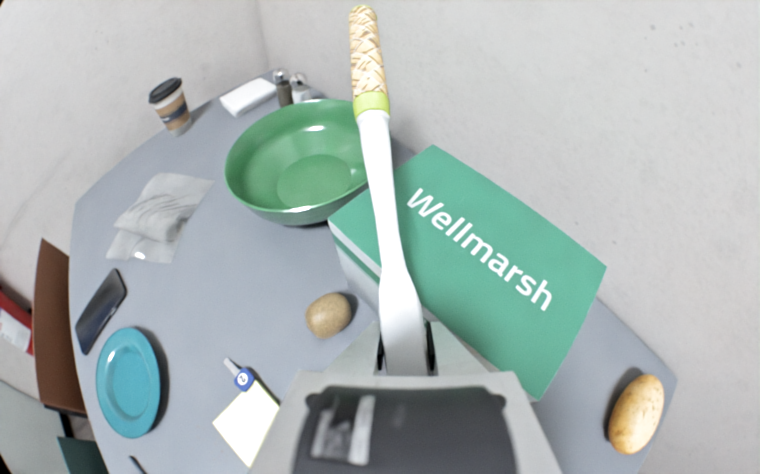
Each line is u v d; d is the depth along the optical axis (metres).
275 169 0.410
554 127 0.255
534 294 0.188
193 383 0.238
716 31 0.073
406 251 0.206
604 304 0.316
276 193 0.389
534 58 0.225
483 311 0.181
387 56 0.371
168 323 0.273
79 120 0.345
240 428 0.212
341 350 0.280
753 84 0.066
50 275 0.263
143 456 0.164
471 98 0.314
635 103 0.173
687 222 0.178
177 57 0.495
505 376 0.079
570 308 0.182
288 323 0.292
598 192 0.253
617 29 0.146
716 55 0.085
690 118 0.135
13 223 0.216
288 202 0.381
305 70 0.575
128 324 0.261
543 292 0.189
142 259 0.321
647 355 0.264
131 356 0.233
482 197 0.239
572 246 0.213
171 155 0.460
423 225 0.220
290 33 0.524
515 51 0.235
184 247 0.339
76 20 0.181
